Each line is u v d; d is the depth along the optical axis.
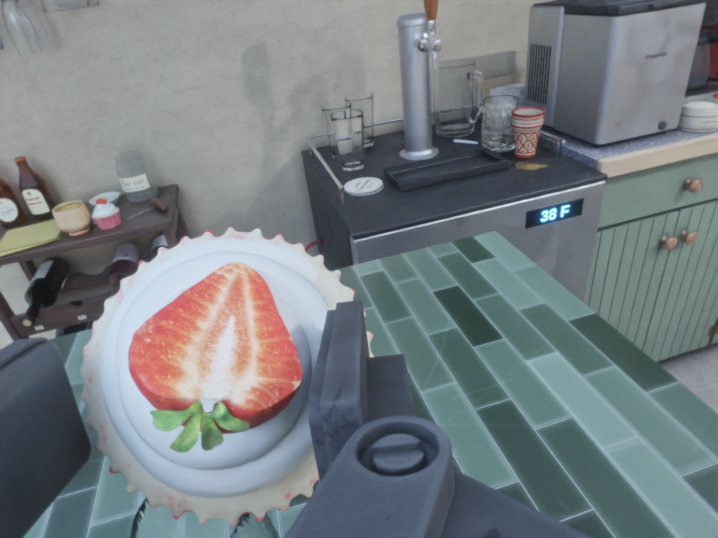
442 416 0.507
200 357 0.075
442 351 0.594
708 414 0.467
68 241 1.183
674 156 1.116
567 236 1.116
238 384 0.074
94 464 0.509
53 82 1.251
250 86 1.385
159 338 0.076
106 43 1.240
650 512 0.394
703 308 1.496
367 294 0.721
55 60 1.228
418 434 0.056
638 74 1.058
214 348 0.078
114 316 0.105
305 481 0.104
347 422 0.058
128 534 0.435
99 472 0.499
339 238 1.144
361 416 0.058
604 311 1.373
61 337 0.722
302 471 0.103
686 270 1.382
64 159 1.349
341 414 0.058
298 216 1.628
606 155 1.101
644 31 1.010
